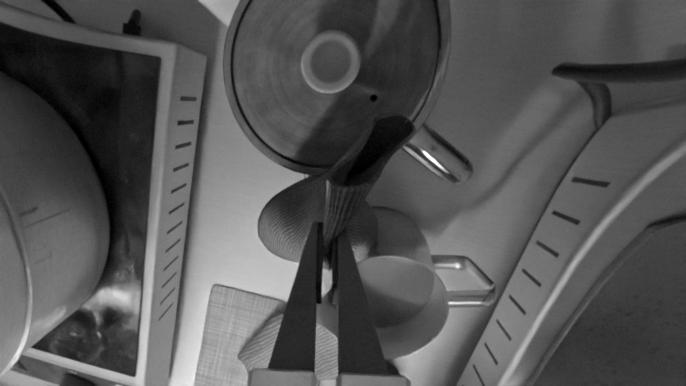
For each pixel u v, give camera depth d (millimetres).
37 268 268
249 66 205
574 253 316
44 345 441
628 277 314
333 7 188
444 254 420
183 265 483
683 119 287
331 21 190
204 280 486
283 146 218
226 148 418
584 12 331
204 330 514
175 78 312
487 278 323
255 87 209
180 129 351
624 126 318
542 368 348
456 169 220
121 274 384
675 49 336
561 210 344
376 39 190
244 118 220
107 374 446
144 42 301
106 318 409
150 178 342
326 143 213
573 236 322
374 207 405
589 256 312
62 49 310
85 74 315
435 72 196
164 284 416
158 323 431
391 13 185
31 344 319
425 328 334
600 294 321
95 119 328
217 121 409
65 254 297
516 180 378
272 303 480
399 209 410
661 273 310
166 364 509
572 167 348
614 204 298
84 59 310
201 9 370
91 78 315
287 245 201
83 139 337
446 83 357
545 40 337
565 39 336
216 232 458
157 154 335
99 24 391
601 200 308
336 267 144
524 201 385
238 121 221
